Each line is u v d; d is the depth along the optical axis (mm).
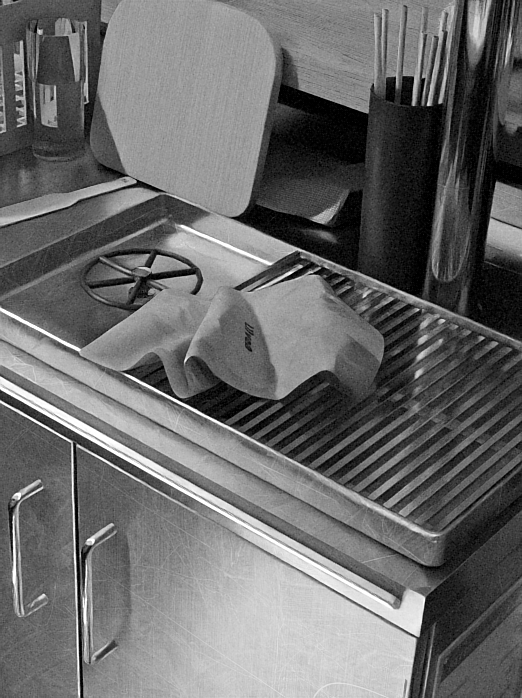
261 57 1465
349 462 1123
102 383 1230
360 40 1494
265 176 1588
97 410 1220
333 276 1376
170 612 1260
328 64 1436
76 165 1633
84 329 1323
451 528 1052
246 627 1196
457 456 1141
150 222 1504
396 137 1312
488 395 1262
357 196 1577
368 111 1427
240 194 1515
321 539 1089
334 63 1433
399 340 1281
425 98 1292
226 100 1503
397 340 1281
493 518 1113
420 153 1320
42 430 1276
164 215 1515
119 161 1611
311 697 1177
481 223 1314
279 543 1106
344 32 1513
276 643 1178
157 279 1358
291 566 1128
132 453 1186
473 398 1207
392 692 1108
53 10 1619
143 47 1559
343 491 1088
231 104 1500
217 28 1493
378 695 1120
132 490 1224
